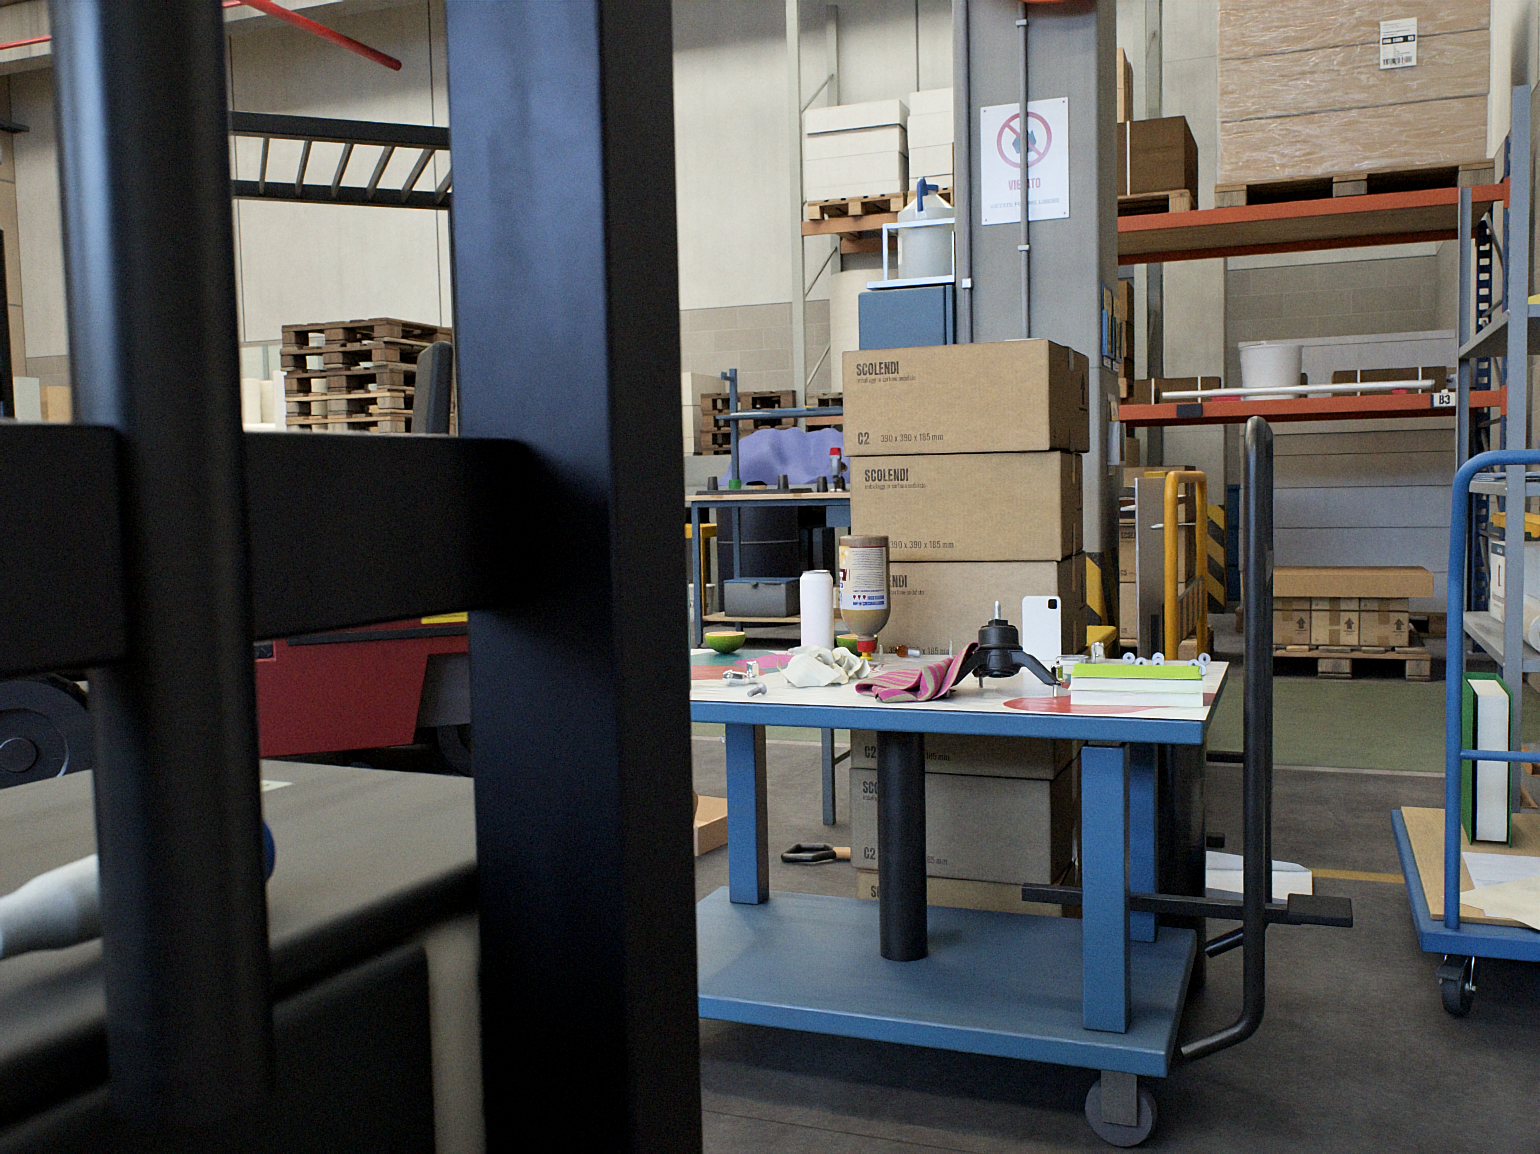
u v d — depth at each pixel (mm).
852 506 2601
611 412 634
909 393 2558
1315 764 4478
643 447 658
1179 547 6715
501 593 639
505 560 642
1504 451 2176
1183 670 1944
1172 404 6536
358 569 553
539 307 645
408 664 4288
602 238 628
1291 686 6126
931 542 2559
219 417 465
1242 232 6939
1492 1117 2014
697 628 8009
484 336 660
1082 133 3678
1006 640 2021
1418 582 6187
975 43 3763
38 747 3938
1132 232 6870
